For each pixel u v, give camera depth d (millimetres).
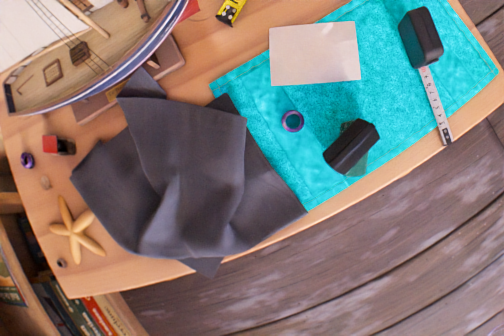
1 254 453
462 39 445
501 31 1257
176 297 843
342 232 982
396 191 1038
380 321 833
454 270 909
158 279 313
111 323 641
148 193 352
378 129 401
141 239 309
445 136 394
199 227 340
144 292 834
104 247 322
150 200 348
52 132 380
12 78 322
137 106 389
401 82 423
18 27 276
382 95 417
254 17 457
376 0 464
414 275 910
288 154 388
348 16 455
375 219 1000
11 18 263
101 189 348
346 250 955
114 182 351
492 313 811
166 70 415
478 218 986
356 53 436
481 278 885
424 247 953
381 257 943
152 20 361
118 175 354
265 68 427
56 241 312
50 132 379
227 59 435
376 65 431
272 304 862
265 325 821
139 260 321
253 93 415
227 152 367
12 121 377
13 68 297
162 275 316
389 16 456
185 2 384
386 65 431
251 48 441
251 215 356
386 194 1034
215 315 825
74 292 279
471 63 432
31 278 605
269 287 891
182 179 367
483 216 988
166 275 317
